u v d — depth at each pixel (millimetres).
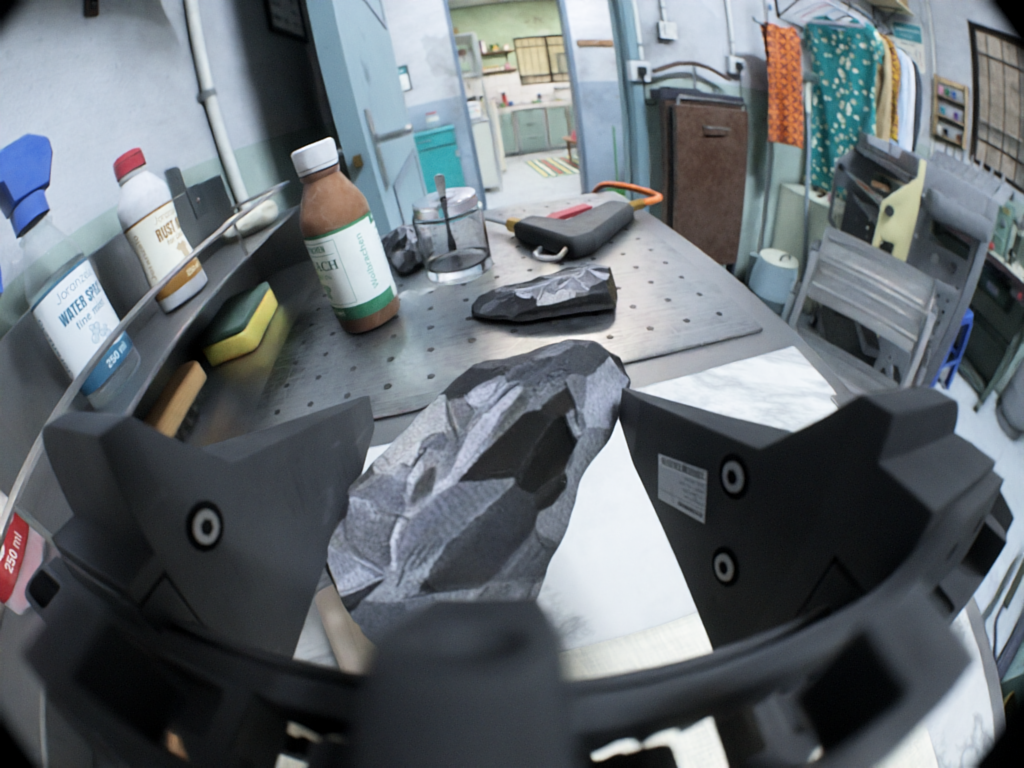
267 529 57
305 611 63
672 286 276
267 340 324
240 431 232
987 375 853
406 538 78
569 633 111
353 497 85
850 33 608
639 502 145
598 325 252
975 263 408
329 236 233
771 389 173
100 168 168
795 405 162
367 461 183
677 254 315
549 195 3400
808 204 1331
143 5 123
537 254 317
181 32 219
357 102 440
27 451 91
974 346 953
